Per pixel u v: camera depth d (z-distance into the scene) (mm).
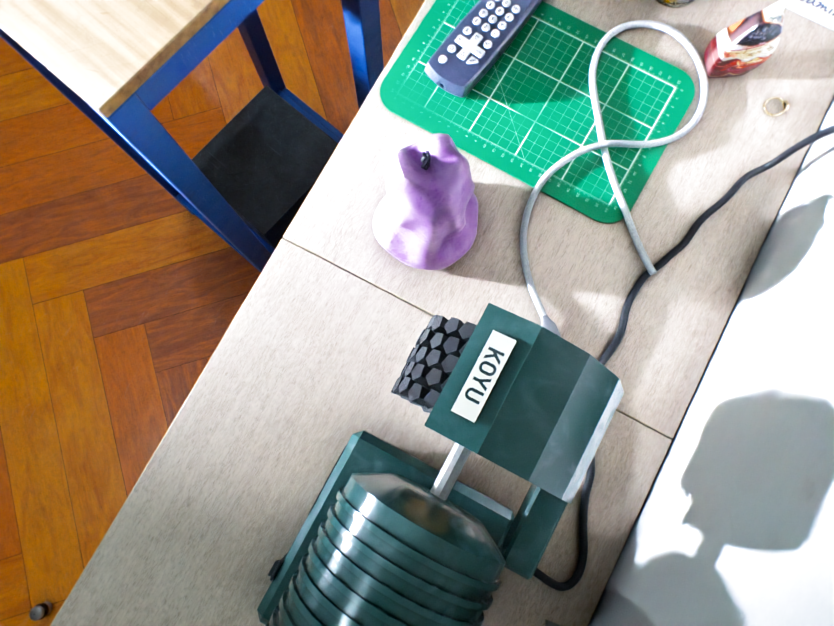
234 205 1189
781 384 382
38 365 1392
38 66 830
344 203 524
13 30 540
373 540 308
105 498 1338
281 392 496
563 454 306
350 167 529
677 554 396
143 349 1395
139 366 1388
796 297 419
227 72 1516
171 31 538
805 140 469
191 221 1448
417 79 540
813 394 346
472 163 528
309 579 320
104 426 1365
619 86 536
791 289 431
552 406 299
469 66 518
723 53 504
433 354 335
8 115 1503
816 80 538
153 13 542
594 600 465
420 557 298
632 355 497
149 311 1411
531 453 296
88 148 1485
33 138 1492
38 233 1448
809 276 417
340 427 490
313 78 1510
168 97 1506
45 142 1489
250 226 1241
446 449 486
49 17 542
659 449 484
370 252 516
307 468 485
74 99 915
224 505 481
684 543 395
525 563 342
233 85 1510
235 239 927
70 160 1480
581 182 521
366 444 448
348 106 1495
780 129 530
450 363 323
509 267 512
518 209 520
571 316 503
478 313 505
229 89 1508
